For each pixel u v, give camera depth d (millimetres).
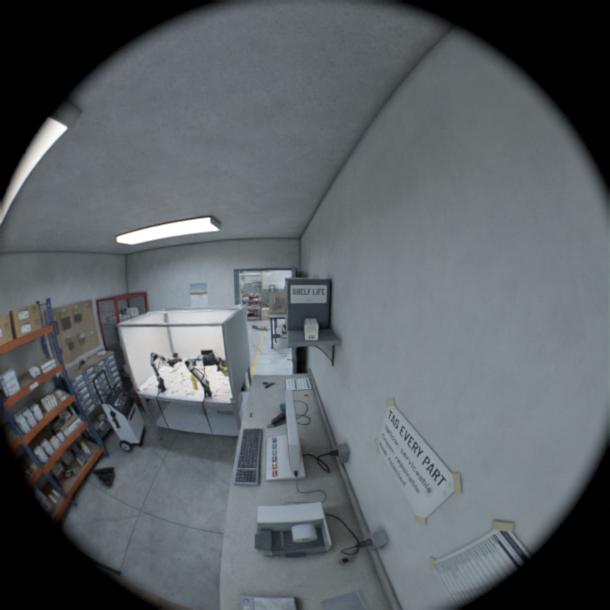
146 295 2364
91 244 1110
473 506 123
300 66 187
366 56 133
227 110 325
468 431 200
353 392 739
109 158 286
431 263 312
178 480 1156
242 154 602
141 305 2397
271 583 197
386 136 355
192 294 2528
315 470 816
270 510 464
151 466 1181
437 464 243
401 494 324
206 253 2437
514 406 130
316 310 1061
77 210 450
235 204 1197
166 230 1340
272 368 3870
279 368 3882
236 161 651
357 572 243
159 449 1453
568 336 65
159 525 588
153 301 2429
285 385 1691
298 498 640
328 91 281
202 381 1555
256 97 292
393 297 459
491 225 165
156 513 691
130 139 266
